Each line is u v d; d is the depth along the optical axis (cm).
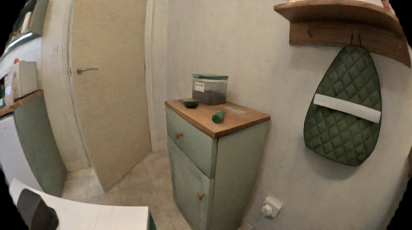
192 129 48.3
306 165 45.0
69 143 106.7
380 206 17.5
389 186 16.6
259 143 55.8
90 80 79.3
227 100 77.0
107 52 88.6
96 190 97.1
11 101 33.5
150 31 125.2
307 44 38.2
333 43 30.7
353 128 27.0
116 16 86.7
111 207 20.3
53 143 91.1
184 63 112.1
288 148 51.1
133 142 131.8
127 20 98.9
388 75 18.5
